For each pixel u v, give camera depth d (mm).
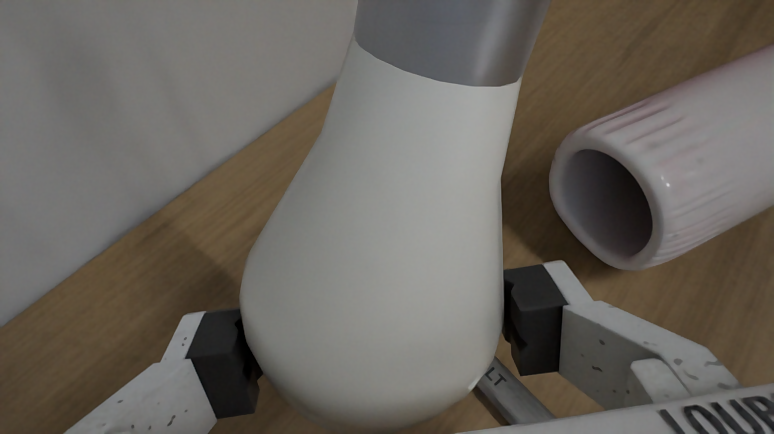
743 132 184
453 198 70
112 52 200
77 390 198
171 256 238
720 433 53
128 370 203
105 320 217
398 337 76
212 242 242
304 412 91
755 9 357
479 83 62
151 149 241
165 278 230
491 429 60
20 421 191
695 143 181
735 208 186
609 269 224
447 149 65
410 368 78
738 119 187
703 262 224
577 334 89
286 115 307
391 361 77
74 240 232
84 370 203
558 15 359
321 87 320
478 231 75
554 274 99
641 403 71
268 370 86
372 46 63
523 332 93
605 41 336
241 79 263
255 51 260
